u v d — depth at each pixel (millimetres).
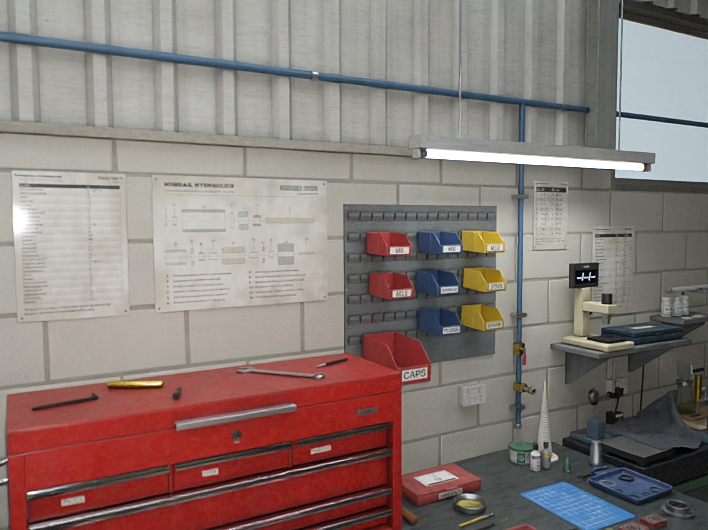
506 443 2626
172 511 1550
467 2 2369
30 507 1390
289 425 1664
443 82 2363
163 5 1817
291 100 2059
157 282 1866
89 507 1452
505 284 2374
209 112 1925
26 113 1658
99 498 1462
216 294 1958
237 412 1581
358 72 2178
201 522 1588
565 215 2718
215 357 1974
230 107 1933
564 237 2722
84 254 1761
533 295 2656
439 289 2218
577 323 2725
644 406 3077
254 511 1660
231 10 1918
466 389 2454
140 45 1814
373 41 2187
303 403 1681
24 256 1686
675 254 3136
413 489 2087
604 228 2849
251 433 1611
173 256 1885
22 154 1675
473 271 2385
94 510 1455
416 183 2324
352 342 2209
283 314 2083
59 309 1737
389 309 2286
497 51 2457
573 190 2744
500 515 1981
